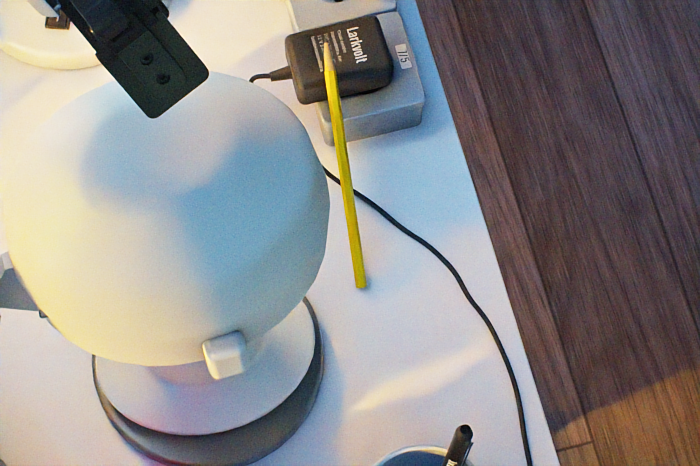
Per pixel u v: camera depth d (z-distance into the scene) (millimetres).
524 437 1097
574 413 1878
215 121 809
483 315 1125
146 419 1076
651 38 2040
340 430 1102
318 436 1100
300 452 1096
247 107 826
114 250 802
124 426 1090
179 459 1082
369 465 1094
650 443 1866
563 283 1931
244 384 1073
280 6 1209
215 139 805
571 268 1937
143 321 837
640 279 1933
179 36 699
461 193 1159
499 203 1965
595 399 1884
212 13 1207
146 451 1085
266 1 1210
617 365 1897
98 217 796
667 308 1921
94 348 891
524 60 2029
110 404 1095
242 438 1087
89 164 800
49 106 1181
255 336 905
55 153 811
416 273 1139
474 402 1108
